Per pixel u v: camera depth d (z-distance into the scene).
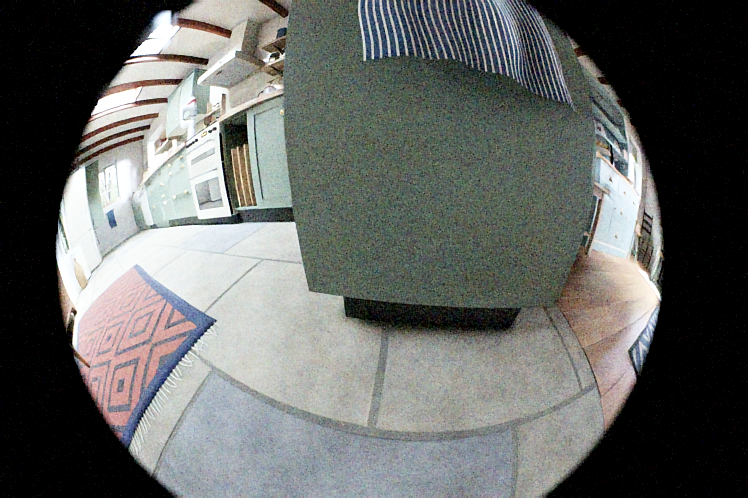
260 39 0.802
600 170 0.431
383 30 0.094
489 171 0.203
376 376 0.327
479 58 0.091
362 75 0.174
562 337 0.285
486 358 0.320
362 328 0.441
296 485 0.115
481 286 0.293
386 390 0.295
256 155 0.991
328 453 0.182
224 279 0.628
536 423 0.135
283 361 0.349
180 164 1.125
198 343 0.348
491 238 0.248
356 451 0.187
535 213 0.206
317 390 0.295
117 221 1.524
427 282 0.314
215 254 0.836
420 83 0.166
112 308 0.304
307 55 0.161
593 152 0.097
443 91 0.164
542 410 0.153
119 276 0.572
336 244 0.316
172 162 1.138
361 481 0.134
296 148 0.247
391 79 0.171
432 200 0.246
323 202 0.283
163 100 1.005
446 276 0.300
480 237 0.253
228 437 0.165
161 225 1.799
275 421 0.224
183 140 1.540
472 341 0.371
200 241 1.042
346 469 0.156
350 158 0.241
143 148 1.713
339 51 0.155
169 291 0.521
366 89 0.186
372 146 0.227
